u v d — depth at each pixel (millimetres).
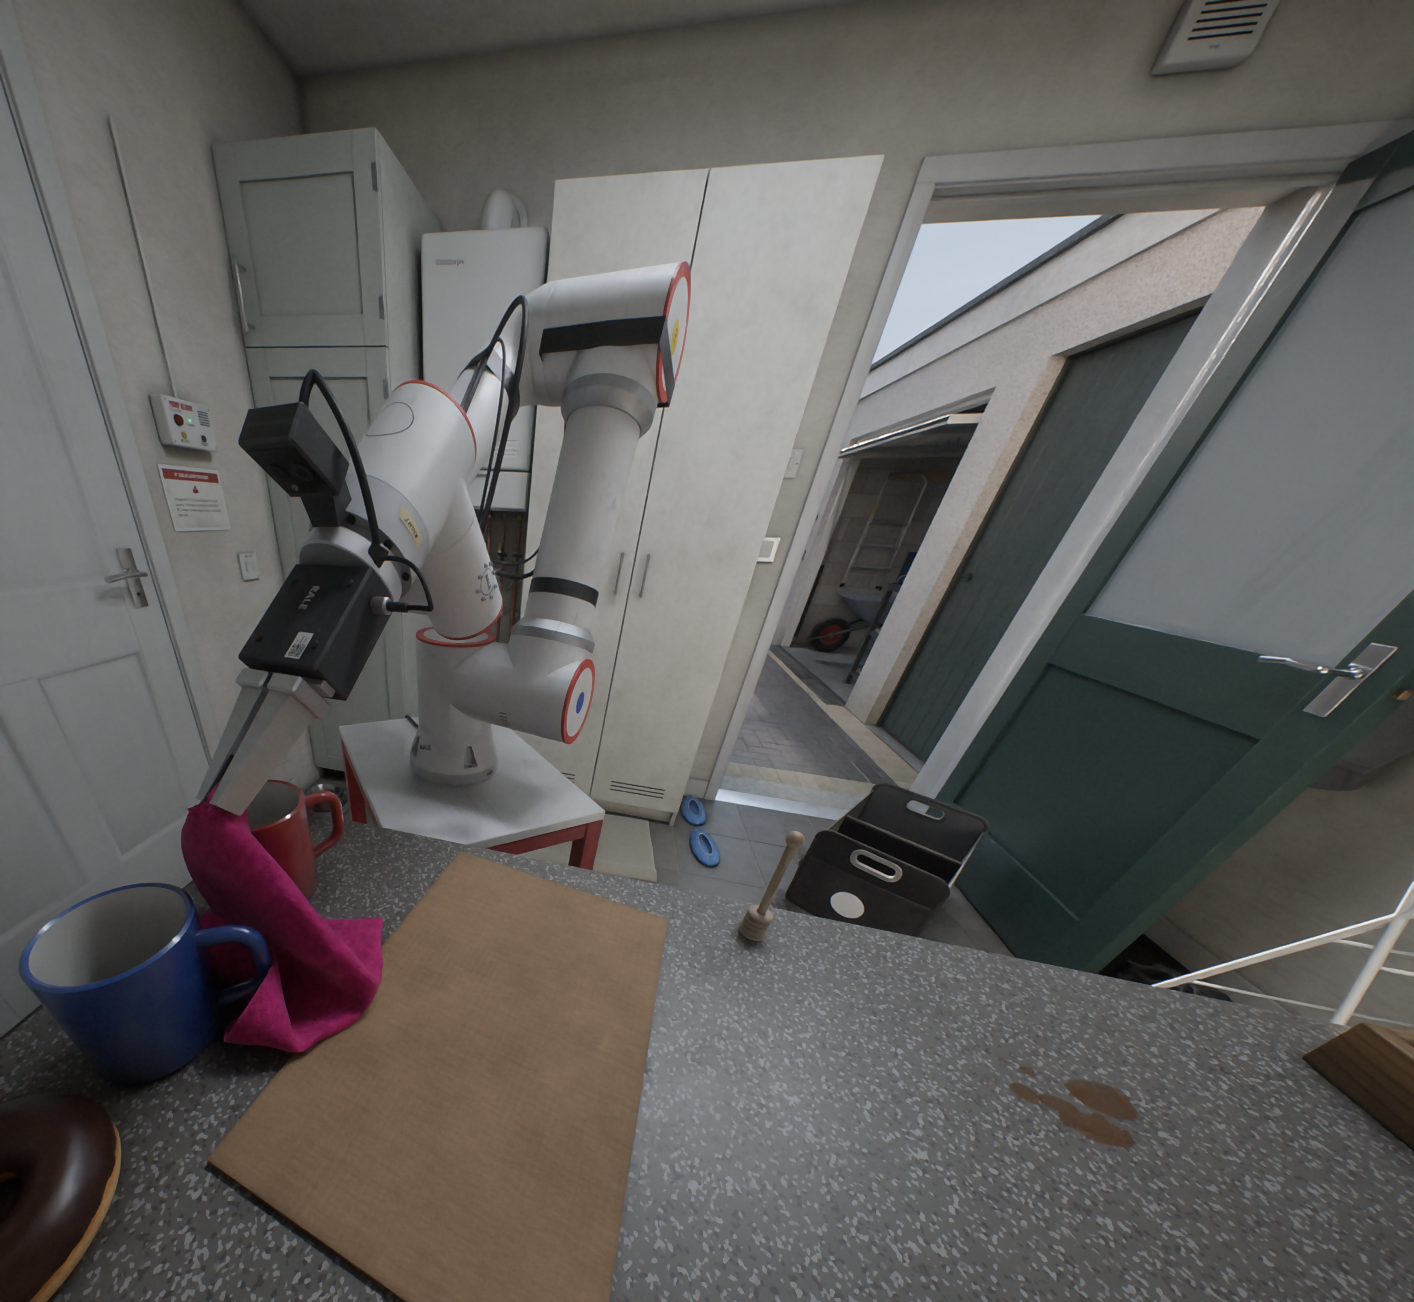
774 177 1163
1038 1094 305
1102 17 1134
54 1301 206
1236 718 1145
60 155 990
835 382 1551
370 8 1291
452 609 442
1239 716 1140
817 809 2350
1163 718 1309
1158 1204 257
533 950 379
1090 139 1218
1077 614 1610
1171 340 1925
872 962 392
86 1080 283
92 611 1209
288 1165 249
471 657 635
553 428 1524
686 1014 342
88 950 288
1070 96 1195
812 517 1729
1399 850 1206
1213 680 1204
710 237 1238
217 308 1392
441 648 630
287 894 293
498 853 490
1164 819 1260
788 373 1326
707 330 1324
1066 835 1510
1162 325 1966
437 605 441
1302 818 1378
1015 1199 256
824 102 1292
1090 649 1540
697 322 1322
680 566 1625
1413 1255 244
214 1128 265
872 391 4238
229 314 1434
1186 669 1267
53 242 1004
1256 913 1435
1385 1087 301
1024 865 1634
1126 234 2073
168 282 1245
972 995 369
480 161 1509
